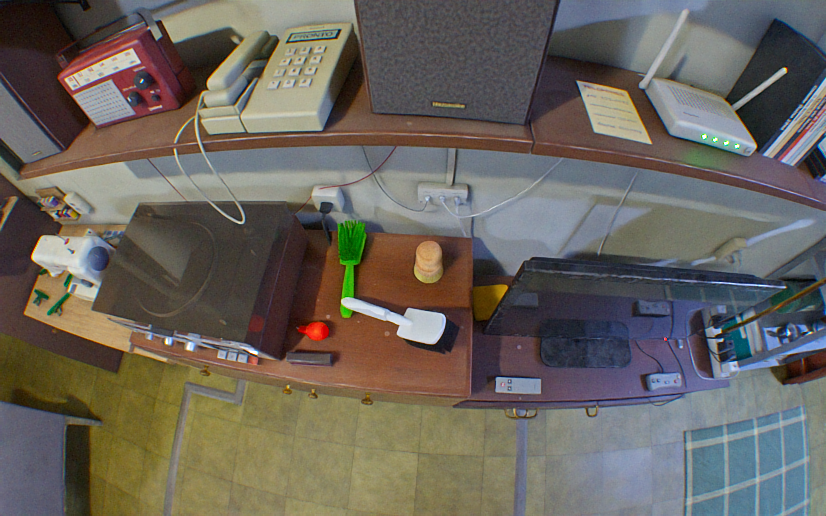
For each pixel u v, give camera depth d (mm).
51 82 342
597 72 415
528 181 728
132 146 383
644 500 1108
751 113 339
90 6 333
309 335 754
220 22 419
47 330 1030
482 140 344
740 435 1158
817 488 831
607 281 535
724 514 968
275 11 412
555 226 877
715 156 330
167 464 1261
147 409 1395
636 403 1110
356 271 871
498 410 1391
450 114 345
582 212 805
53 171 410
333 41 374
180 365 1522
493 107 327
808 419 1079
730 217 713
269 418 1400
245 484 1242
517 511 1159
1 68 230
